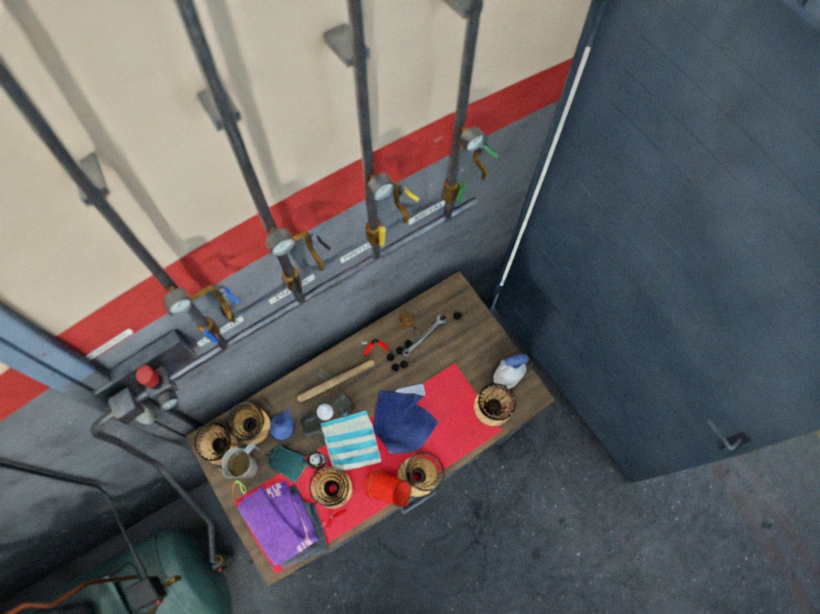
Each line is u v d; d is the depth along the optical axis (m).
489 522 2.437
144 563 1.789
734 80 0.947
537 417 2.614
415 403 1.767
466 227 1.783
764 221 1.080
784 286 1.121
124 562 1.818
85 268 0.906
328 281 1.359
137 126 0.739
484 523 2.435
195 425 1.776
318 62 0.851
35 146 0.645
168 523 2.403
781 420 1.344
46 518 1.697
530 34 1.098
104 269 0.941
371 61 0.918
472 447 1.735
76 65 0.592
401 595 2.315
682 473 2.510
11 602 2.205
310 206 1.185
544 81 1.294
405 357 1.843
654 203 1.379
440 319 1.892
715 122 1.054
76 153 0.703
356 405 1.783
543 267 2.123
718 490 2.475
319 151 1.048
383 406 1.774
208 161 0.892
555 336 2.371
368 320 1.966
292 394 1.793
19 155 0.637
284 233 0.987
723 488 2.478
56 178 0.713
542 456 2.547
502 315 2.770
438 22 0.923
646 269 1.565
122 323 1.109
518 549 2.392
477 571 2.356
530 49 1.146
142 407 1.266
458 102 1.033
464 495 2.481
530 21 1.058
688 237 1.334
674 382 1.746
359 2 0.683
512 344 1.862
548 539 2.407
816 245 0.980
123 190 0.822
